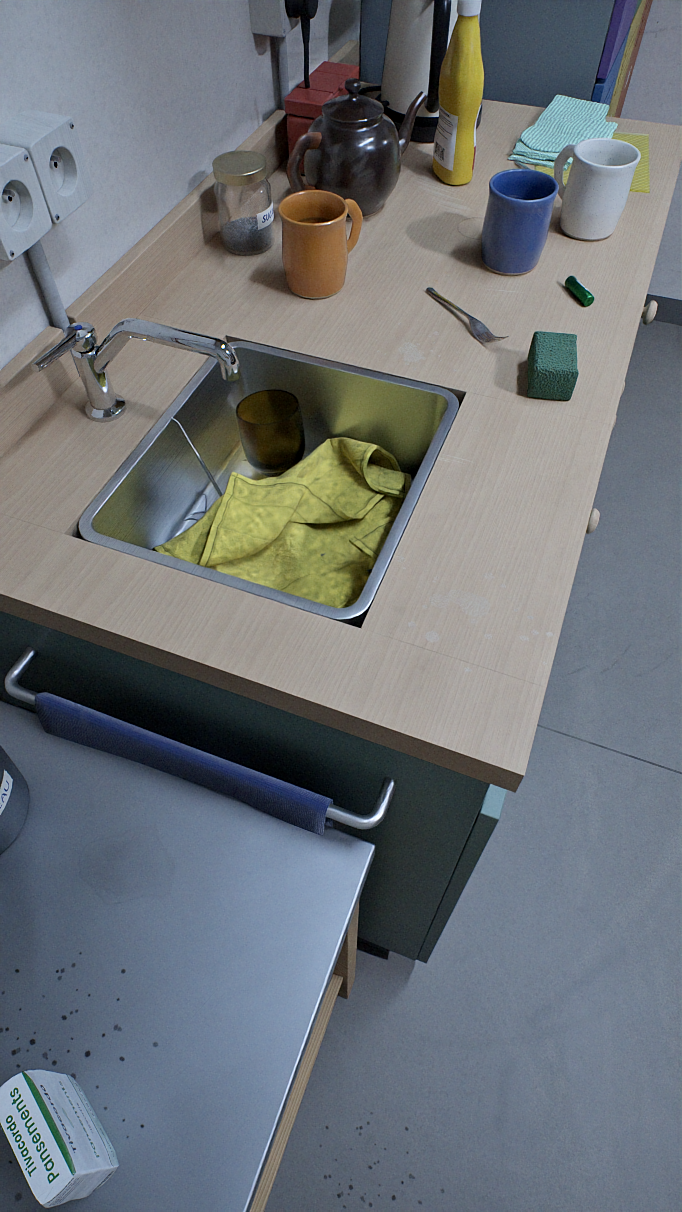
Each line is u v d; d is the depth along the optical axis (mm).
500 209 873
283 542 809
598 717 1553
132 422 770
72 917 609
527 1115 1147
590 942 1292
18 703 885
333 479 872
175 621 617
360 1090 1166
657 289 2336
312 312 889
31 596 634
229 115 987
